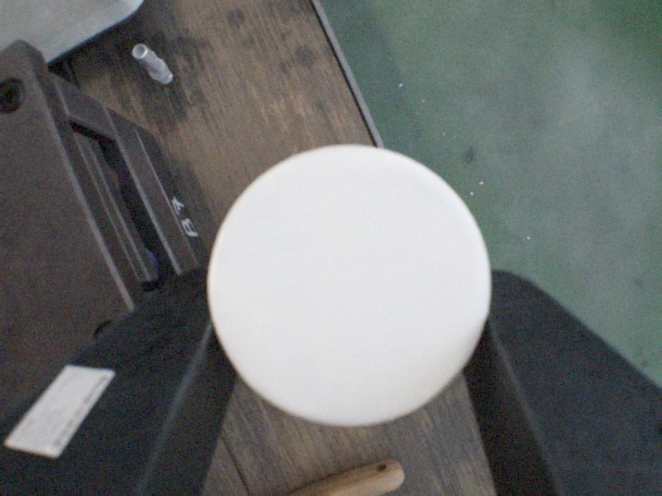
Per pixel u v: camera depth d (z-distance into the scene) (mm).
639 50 1107
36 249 148
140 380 73
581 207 1119
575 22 1106
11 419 64
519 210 1119
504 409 76
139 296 157
